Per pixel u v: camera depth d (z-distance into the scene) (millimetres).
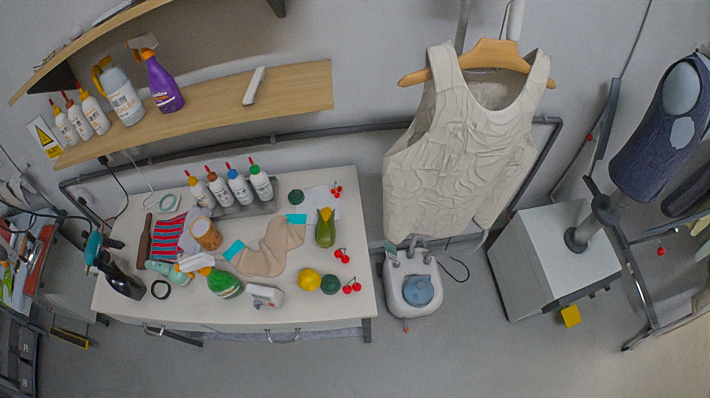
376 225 1432
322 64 676
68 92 524
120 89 483
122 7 353
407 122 887
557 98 878
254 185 846
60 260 959
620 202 803
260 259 781
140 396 1013
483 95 556
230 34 588
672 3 434
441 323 1418
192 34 557
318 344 1360
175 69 620
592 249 1075
